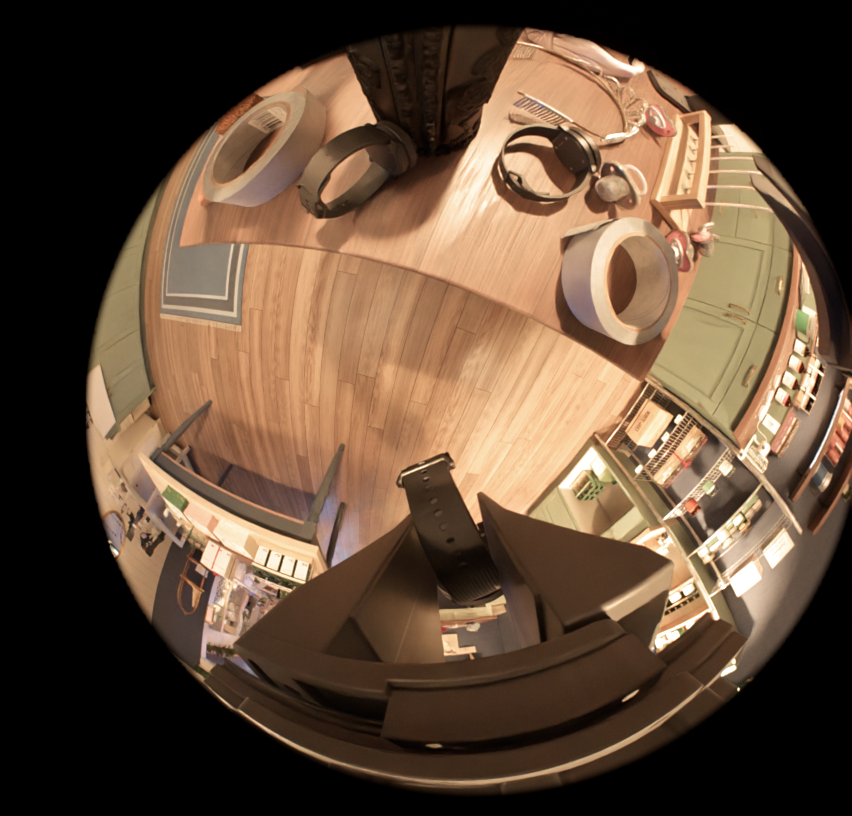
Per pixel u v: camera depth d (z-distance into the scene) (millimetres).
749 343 521
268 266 678
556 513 1668
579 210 131
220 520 513
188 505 421
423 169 103
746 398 539
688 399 946
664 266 126
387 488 1615
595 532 1418
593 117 65
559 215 134
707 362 774
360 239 127
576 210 132
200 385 854
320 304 865
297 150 51
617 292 176
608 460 1430
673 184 92
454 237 140
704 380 787
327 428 1247
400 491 1652
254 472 1356
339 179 93
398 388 1184
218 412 1003
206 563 403
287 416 1150
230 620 1201
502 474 1699
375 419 1267
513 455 1598
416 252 142
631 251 148
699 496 977
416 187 112
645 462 1499
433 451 1466
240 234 87
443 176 109
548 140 87
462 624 1998
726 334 653
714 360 732
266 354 918
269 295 760
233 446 1181
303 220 105
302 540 718
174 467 462
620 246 150
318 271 777
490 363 1185
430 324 1026
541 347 1173
